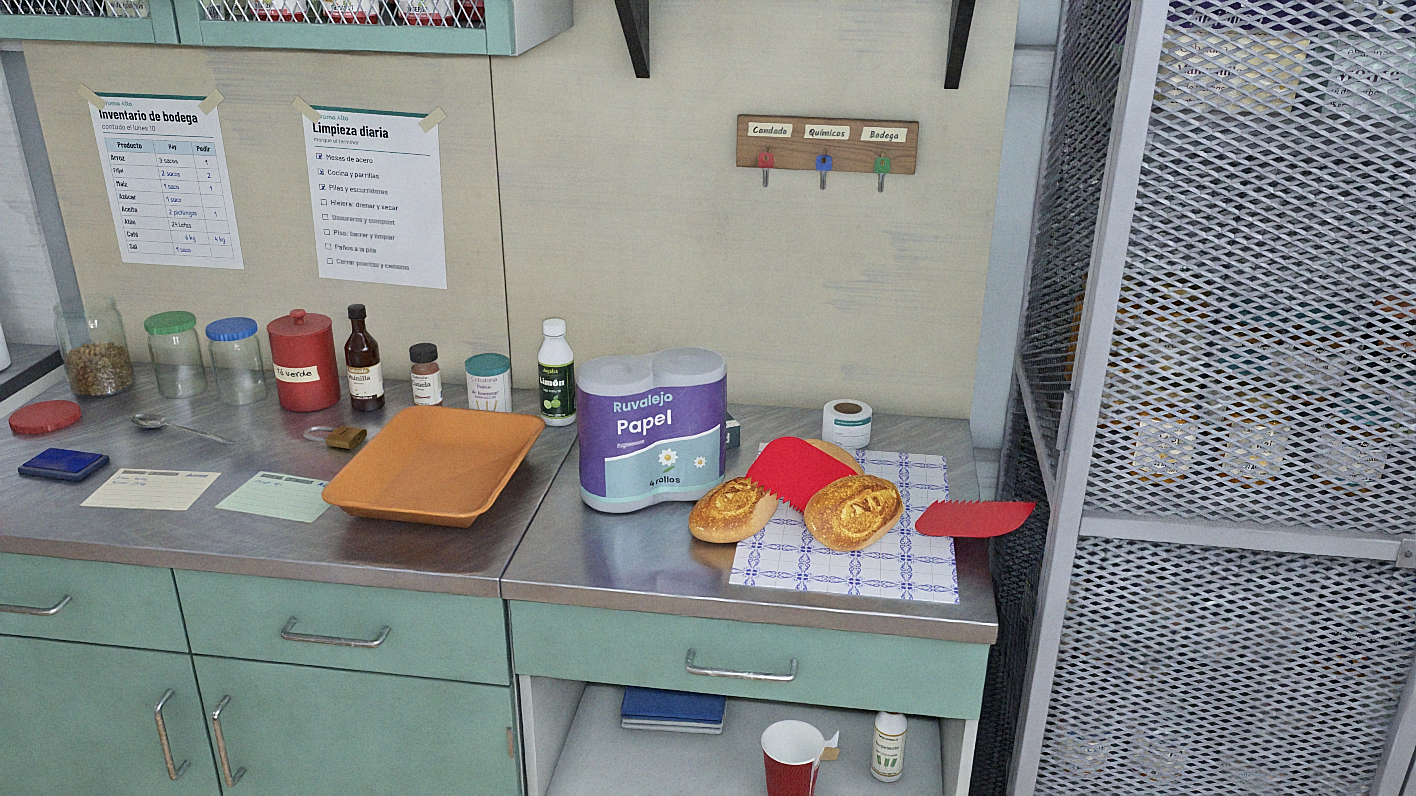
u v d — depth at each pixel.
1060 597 1.361
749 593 1.391
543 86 1.703
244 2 1.603
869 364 1.816
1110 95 1.223
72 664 1.601
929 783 1.675
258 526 1.518
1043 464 1.443
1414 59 1.081
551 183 1.765
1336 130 1.155
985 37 1.589
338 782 1.625
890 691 1.424
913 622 1.355
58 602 1.532
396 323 1.904
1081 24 1.561
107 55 1.778
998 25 1.580
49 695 1.633
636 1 1.547
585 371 1.513
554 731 1.675
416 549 1.472
